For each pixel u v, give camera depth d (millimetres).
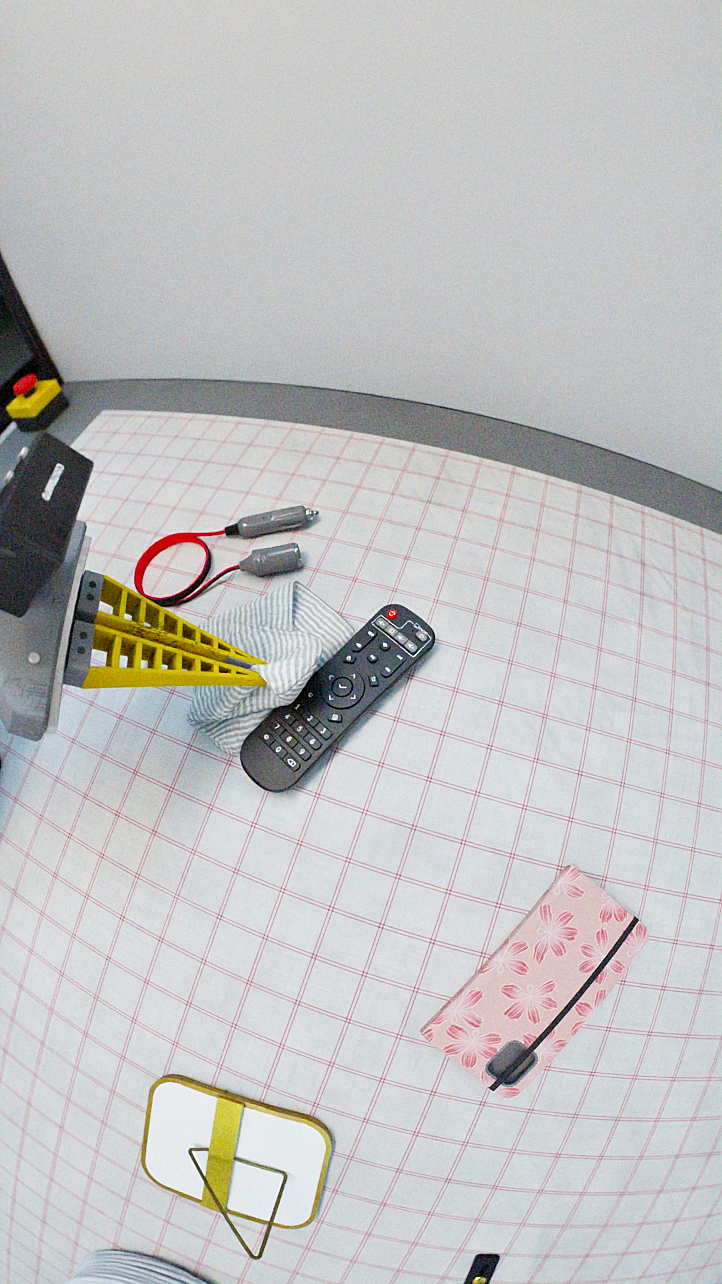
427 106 215
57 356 570
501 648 389
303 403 537
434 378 493
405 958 293
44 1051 246
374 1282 164
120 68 163
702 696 366
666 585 414
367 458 486
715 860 308
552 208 276
